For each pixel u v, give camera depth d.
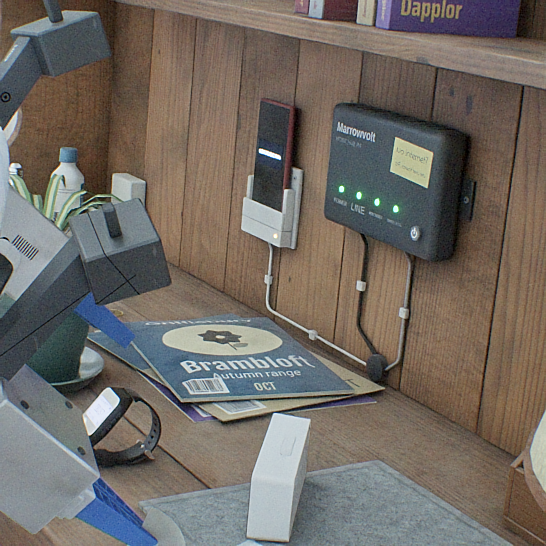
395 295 1.355
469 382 1.261
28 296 0.746
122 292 0.724
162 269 0.725
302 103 1.482
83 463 0.758
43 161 1.900
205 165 1.691
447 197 1.234
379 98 1.354
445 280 1.282
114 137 1.928
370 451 1.195
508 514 1.058
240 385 1.287
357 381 1.361
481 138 1.220
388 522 1.040
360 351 1.417
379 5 1.095
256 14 1.221
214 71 1.653
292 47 1.491
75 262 0.729
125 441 1.168
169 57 1.757
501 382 1.220
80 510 0.786
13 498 0.753
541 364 1.171
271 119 1.508
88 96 1.910
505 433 1.220
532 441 0.586
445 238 1.247
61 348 1.260
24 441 0.739
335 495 1.084
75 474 0.758
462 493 1.120
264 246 1.576
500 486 1.142
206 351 1.363
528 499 1.033
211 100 1.665
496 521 1.070
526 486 1.034
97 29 0.855
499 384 1.223
